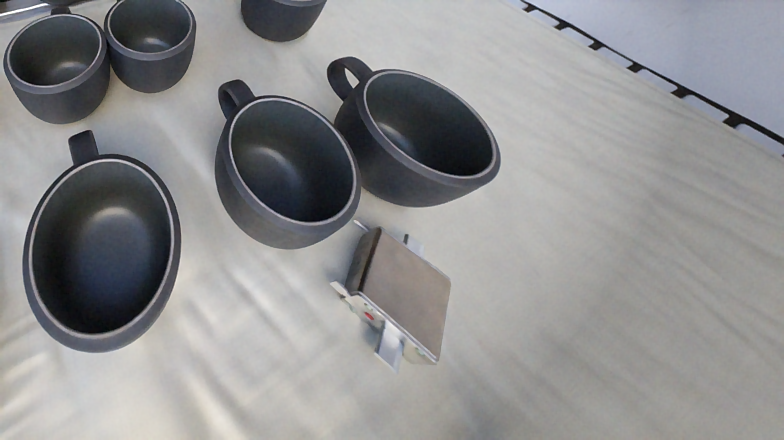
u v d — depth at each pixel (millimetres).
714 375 196
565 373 197
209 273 231
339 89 310
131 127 312
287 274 231
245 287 226
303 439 179
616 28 383
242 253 240
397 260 214
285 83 350
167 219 203
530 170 284
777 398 190
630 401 189
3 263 235
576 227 253
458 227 252
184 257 238
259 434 180
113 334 155
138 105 330
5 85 347
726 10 315
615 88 346
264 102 250
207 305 219
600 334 209
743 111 323
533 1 445
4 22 418
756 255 240
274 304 219
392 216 258
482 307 219
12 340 206
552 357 202
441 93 260
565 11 421
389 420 184
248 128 278
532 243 245
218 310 217
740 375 196
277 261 236
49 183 275
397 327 191
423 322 192
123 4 337
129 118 319
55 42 341
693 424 183
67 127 312
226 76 356
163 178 278
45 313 160
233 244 244
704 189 273
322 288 225
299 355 202
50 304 178
